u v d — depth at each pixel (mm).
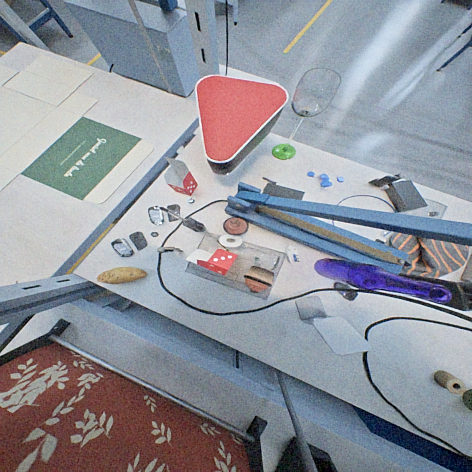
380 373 313
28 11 1470
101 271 354
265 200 253
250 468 244
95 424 211
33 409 203
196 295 343
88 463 182
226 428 269
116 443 203
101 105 440
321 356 319
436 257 328
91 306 356
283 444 292
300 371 314
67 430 198
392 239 361
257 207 312
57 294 298
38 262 358
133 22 481
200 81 277
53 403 215
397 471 284
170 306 339
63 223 375
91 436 200
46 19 1510
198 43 313
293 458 270
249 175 397
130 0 282
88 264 357
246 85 269
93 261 358
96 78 459
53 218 378
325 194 386
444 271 329
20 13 1466
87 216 379
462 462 605
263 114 266
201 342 467
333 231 322
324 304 338
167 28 475
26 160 406
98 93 448
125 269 317
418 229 153
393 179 346
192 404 305
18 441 178
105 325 332
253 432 280
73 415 211
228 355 460
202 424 271
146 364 318
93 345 325
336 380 311
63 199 387
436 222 149
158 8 492
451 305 233
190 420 268
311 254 359
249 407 303
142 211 380
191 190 374
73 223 375
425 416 299
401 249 358
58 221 377
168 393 285
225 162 280
